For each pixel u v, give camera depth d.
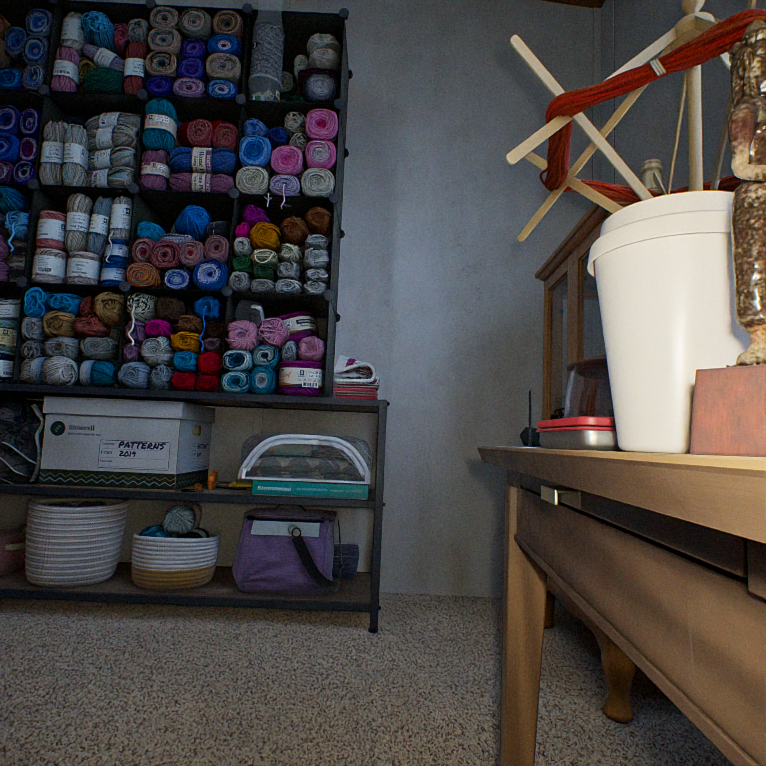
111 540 1.658
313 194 1.702
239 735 0.981
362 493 1.594
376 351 2.040
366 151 2.119
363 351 2.040
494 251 2.085
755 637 0.187
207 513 1.973
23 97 1.774
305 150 1.761
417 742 0.993
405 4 2.184
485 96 2.148
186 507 1.670
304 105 1.754
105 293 1.681
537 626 0.639
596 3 2.186
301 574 1.594
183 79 1.734
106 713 1.039
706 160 1.421
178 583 1.597
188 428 1.692
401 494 1.988
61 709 1.046
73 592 1.541
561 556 0.442
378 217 2.093
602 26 2.166
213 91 1.735
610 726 1.070
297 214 1.844
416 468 1.999
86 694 1.118
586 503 0.361
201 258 1.680
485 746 0.985
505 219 2.099
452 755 0.951
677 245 0.269
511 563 0.645
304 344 1.664
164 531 1.666
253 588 1.600
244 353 1.650
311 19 1.802
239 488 1.722
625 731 1.056
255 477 1.599
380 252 2.079
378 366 2.035
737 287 0.220
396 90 2.146
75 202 1.705
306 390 1.645
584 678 1.291
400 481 1.993
